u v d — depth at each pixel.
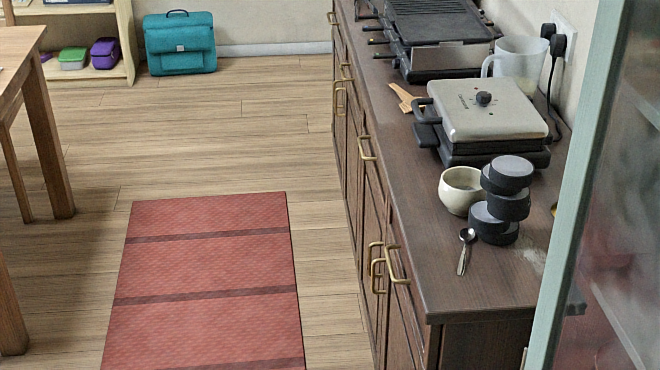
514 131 1.458
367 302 2.162
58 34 4.022
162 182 3.089
